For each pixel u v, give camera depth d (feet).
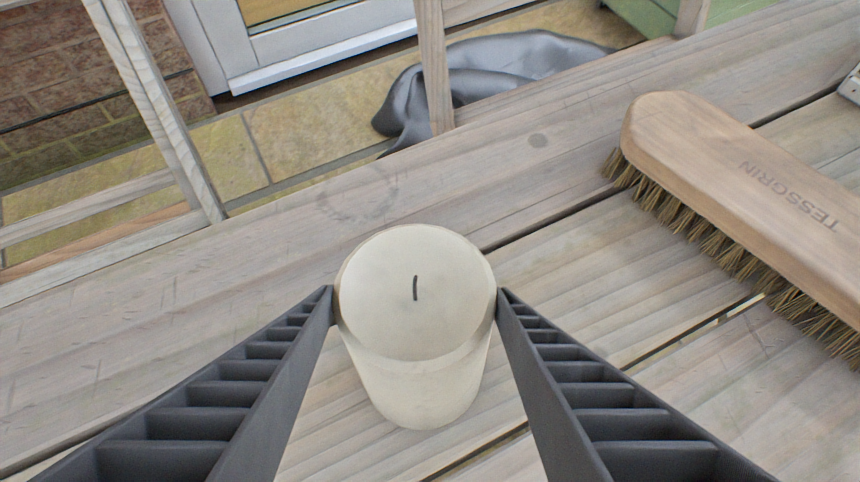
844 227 0.836
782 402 0.842
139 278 0.981
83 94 3.907
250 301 0.952
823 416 0.829
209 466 0.297
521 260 0.992
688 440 0.329
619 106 1.200
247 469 0.314
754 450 0.804
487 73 3.943
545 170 1.104
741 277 0.939
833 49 1.295
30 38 3.455
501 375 0.875
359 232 1.028
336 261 0.994
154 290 0.967
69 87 3.819
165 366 0.890
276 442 0.380
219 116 4.585
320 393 0.864
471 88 3.933
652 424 0.344
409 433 0.828
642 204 1.034
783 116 1.184
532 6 5.351
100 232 3.214
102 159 4.343
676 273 0.972
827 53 1.287
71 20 3.488
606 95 1.220
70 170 4.285
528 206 1.055
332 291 0.631
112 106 4.088
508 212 1.048
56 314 0.944
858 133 1.149
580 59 4.368
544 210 1.049
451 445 0.818
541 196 1.068
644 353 0.898
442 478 2.999
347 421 0.839
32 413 0.851
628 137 0.964
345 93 4.692
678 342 3.425
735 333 0.906
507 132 1.163
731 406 0.840
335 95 4.681
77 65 3.730
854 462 0.793
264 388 0.364
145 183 3.150
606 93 1.223
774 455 0.800
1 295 2.789
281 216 1.051
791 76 1.245
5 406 0.857
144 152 4.358
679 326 0.916
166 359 0.896
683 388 0.857
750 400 0.845
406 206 1.060
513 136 1.156
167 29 3.833
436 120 2.369
